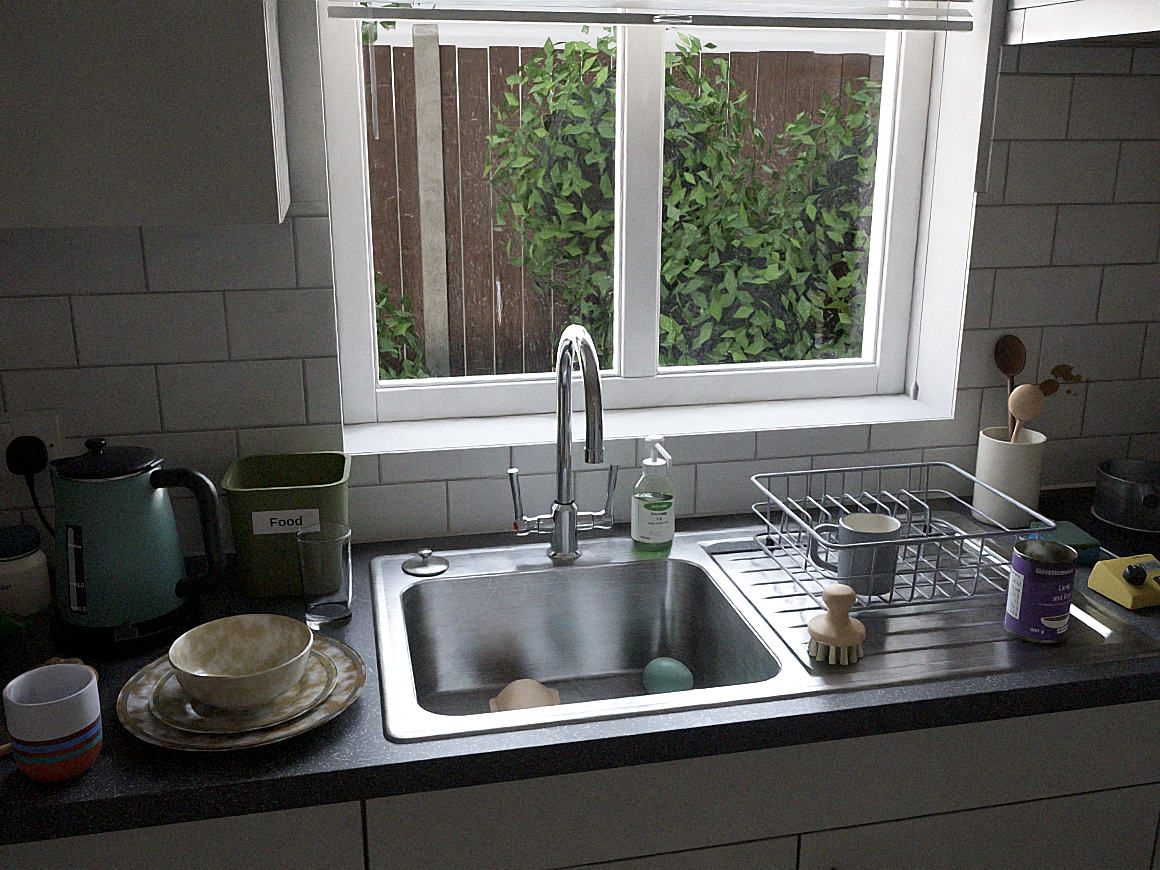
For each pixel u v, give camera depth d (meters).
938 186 1.847
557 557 1.603
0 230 1.448
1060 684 1.268
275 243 1.528
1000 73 1.693
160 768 1.098
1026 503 1.728
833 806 1.295
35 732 1.039
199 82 1.156
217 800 1.076
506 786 1.190
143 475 1.317
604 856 1.243
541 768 1.147
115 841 1.107
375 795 1.113
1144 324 1.876
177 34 1.139
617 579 1.601
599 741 1.153
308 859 1.161
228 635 1.261
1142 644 1.357
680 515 1.781
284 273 1.542
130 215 1.177
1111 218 1.805
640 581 1.610
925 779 1.314
